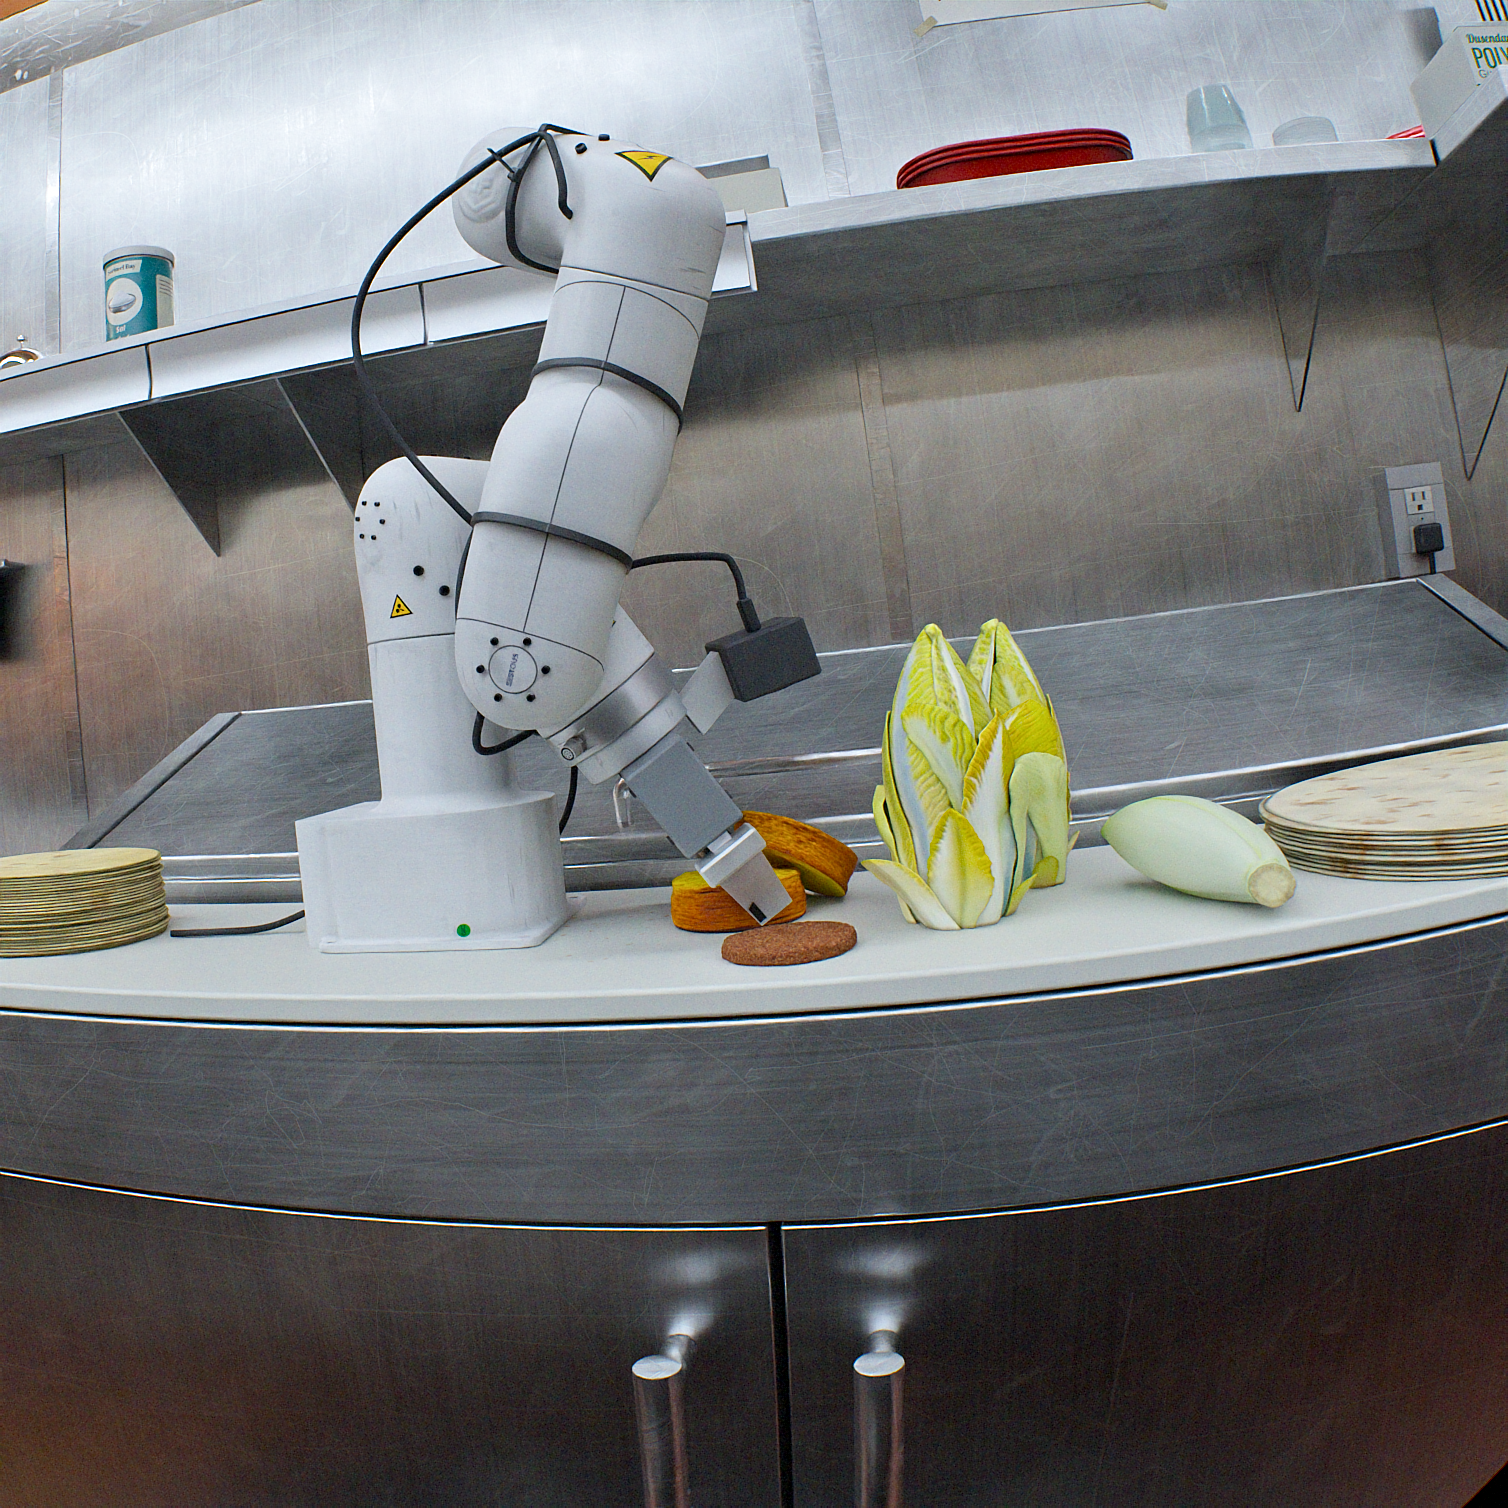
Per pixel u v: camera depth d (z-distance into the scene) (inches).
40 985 24.34
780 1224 21.71
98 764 60.09
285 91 59.46
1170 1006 18.31
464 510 24.71
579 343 23.86
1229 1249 17.61
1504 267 36.80
